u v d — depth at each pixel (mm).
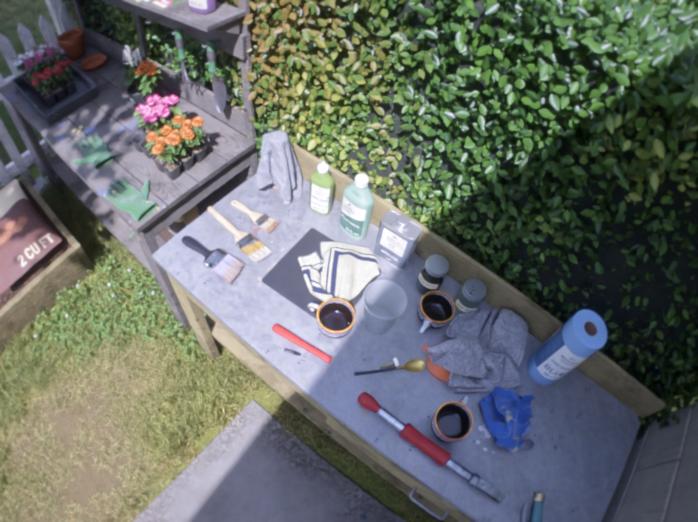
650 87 680
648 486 965
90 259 2253
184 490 1677
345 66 1215
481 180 1150
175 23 1391
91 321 2057
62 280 2031
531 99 855
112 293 2120
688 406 1020
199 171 1523
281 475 1764
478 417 1161
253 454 1801
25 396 1766
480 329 1285
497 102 919
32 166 2594
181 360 2007
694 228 790
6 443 1650
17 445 1655
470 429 1070
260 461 1788
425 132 1146
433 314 1311
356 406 1155
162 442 1761
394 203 1494
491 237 1279
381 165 1409
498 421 1134
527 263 1249
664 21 813
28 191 2223
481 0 835
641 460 1086
